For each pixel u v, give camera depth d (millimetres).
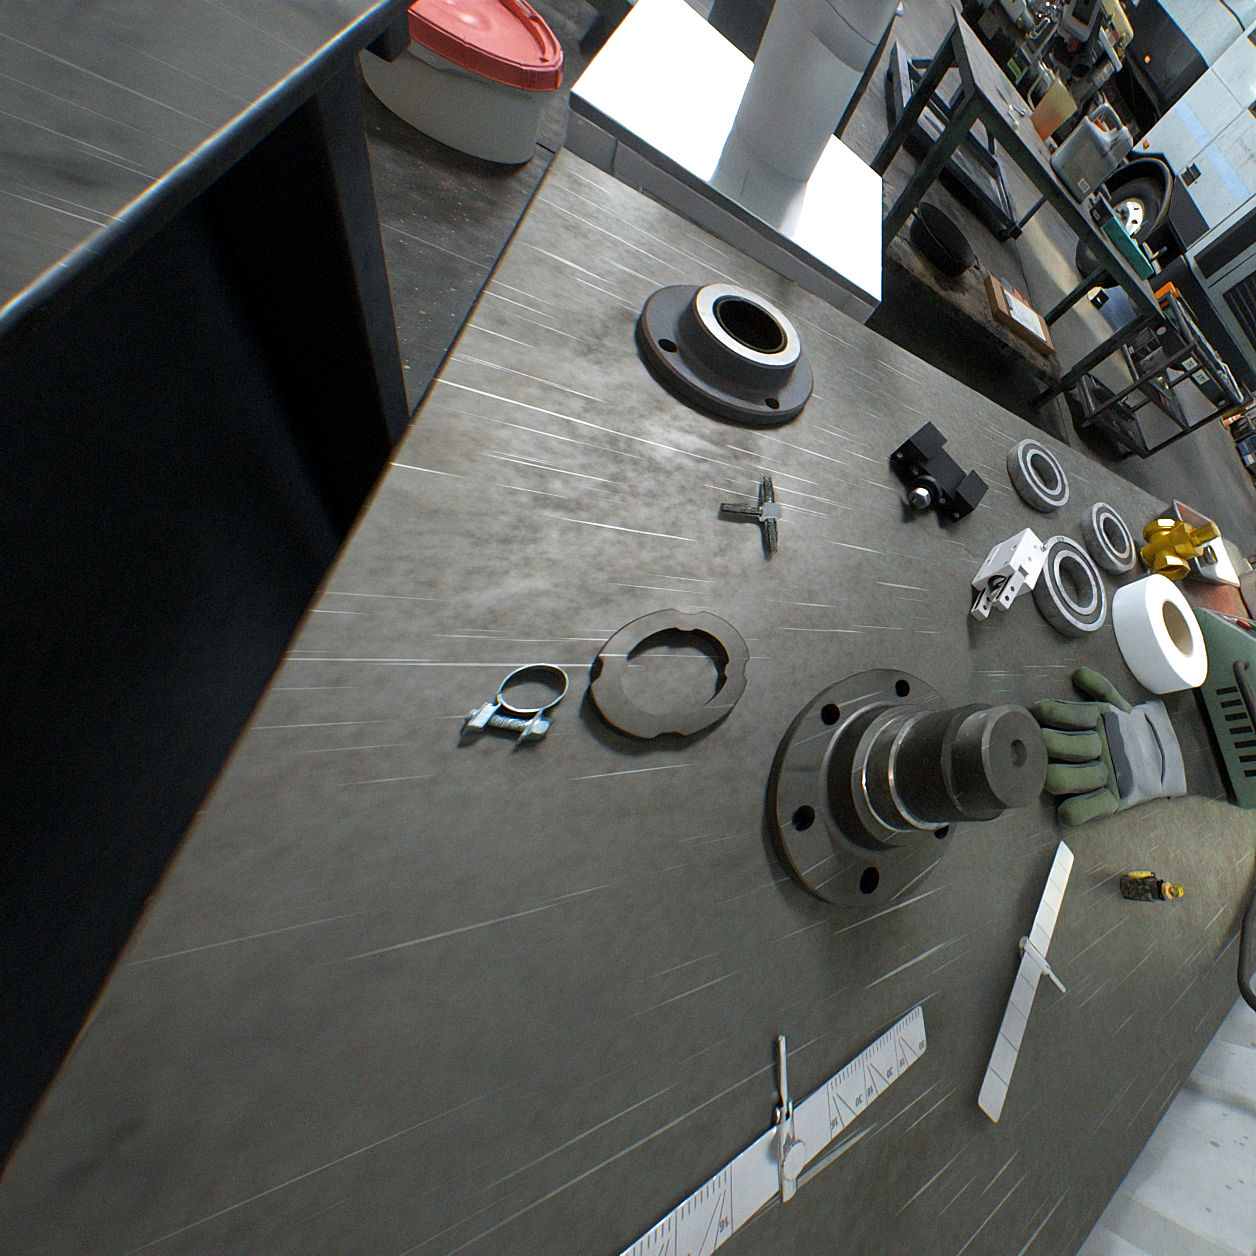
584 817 189
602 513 237
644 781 207
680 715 217
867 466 387
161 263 259
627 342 283
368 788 156
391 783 160
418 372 831
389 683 168
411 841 158
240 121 173
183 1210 114
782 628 280
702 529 270
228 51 178
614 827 194
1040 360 2464
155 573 316
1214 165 3967
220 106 171
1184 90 4568
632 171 440
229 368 325
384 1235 129
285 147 257
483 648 188
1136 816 455
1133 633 559
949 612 386
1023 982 287
